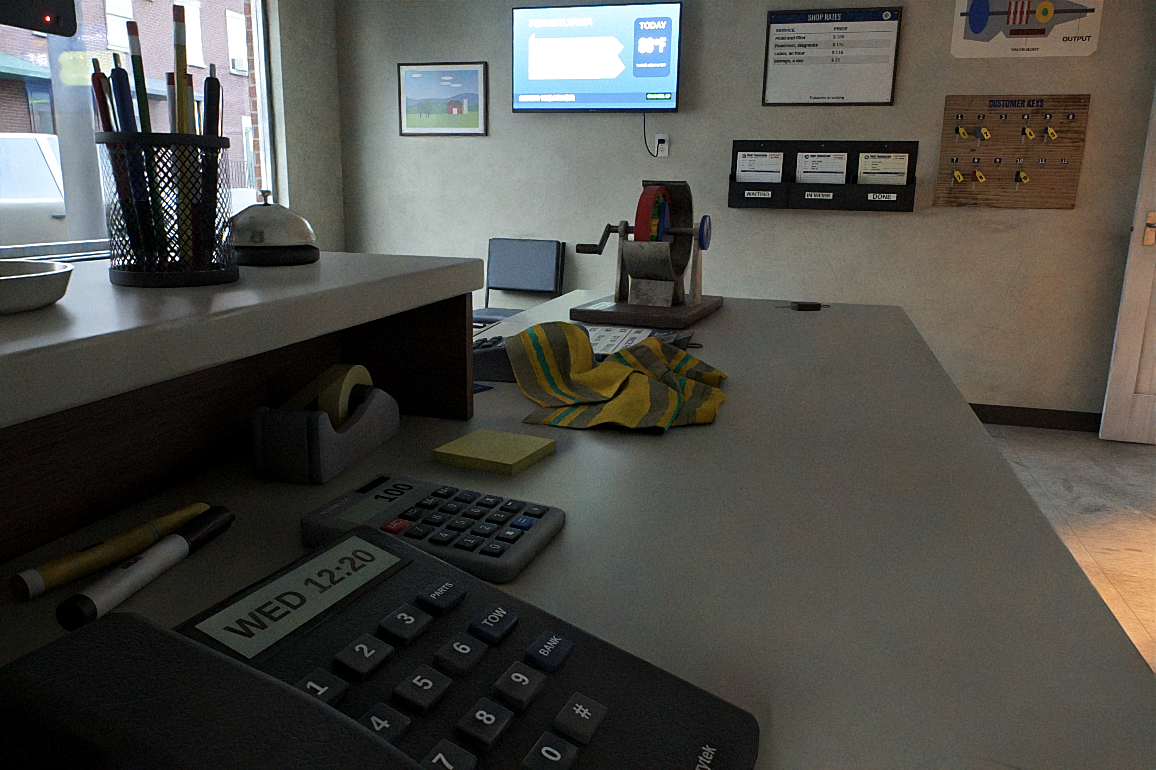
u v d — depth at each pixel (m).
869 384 1.020
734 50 4.303
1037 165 4.035
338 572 0.356
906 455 0.748
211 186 0.583
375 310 0.627
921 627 0.453
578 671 0.337
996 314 4.236
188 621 0.310
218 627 0.307
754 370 1.086
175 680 0.233
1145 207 3.834
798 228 4.401
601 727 0.310
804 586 0.497
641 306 1.471
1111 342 4.125
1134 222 3.872
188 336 0.440
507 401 0.907
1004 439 4.077
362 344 0.842
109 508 0.579
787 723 0.369
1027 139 4.024
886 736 0.362
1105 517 3.113
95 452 0.563
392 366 0.838
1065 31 3.906
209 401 0.668
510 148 4.719
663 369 0.937
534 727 0.301
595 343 1.226
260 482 0.650
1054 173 4.023
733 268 4.532
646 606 0.470
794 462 0.723
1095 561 2.737
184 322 0.437
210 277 0.571
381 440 0.742
